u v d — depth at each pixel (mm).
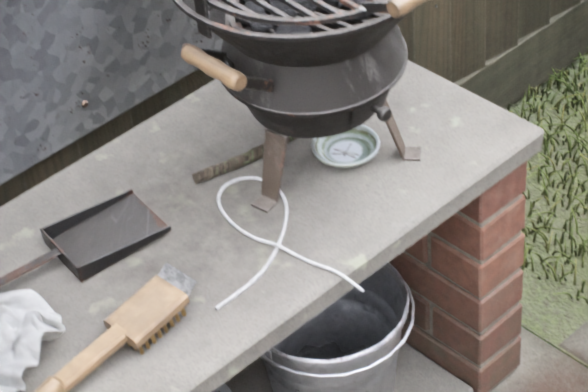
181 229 1940
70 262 1869
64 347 1789
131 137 2102
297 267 1866
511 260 2182
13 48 1904
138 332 1747
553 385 2340
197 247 1910
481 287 2155
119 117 2132
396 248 1911
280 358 2093
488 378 2303
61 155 2086
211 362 1750
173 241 1923
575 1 2888
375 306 2273
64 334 1806
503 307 2233
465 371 2303
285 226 1923
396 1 1655
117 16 2008
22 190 2058
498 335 2262
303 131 1892
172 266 1810
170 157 2060
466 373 2304
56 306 1845
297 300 1820
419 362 2347
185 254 1902
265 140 1940
